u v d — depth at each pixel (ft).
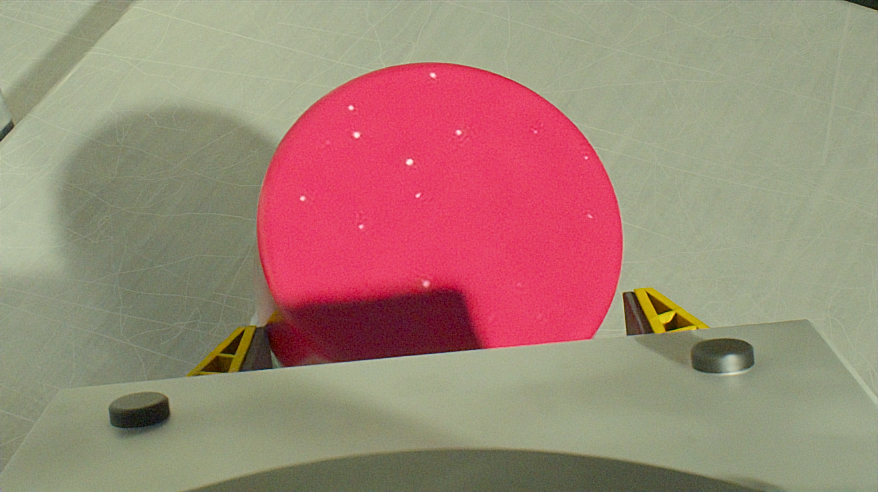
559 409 0.519
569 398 0.528
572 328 0.880
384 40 1.640
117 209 1.529
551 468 0.284
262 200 0.910
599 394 0.529
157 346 1.417
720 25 1.600
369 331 0.874
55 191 1.553
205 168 1.551
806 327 0.573
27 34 2.084
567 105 1.552
